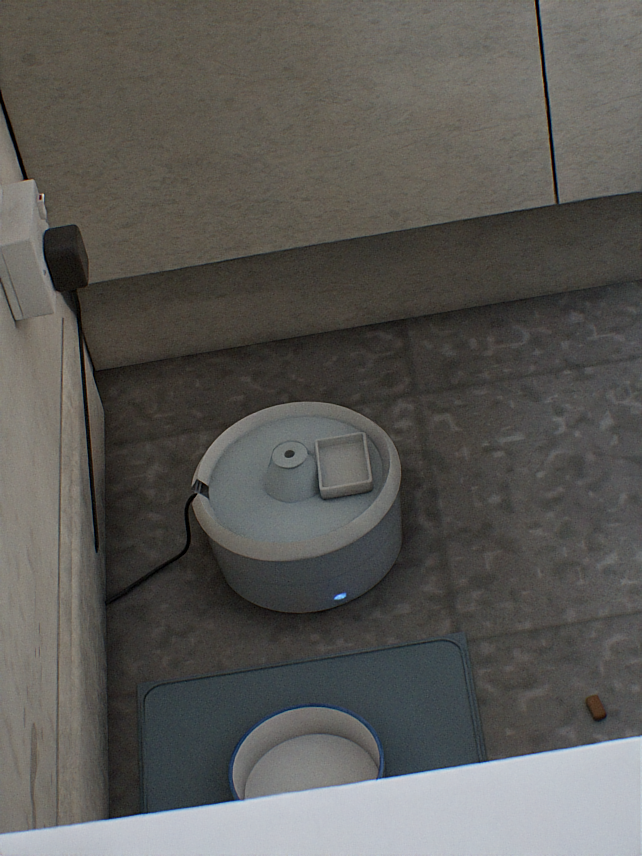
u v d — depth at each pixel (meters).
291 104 1.829
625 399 1.940
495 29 1.785
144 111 1.823
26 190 1.696
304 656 1.777
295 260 2.014
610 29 1.792
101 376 2.093
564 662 1.722
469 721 1.690
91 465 1.820
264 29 1.769
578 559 1.804
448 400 1.981
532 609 1.771
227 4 1.748
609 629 1.740
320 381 2.031
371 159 1.879
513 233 2.008
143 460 1.991
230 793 1.678
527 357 2.006
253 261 2.011
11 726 1.430
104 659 1.801
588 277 2.055
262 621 1.814
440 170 1.894
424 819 0.400
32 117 1.818
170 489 1.956
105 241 1.926
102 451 1.997
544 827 0.393
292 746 1.698
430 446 1.939
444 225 1.995
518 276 2.048
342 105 1.834
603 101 1.849
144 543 1.909
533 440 1.921
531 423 1.938
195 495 1.819
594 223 2.005
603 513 1.839
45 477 1.732
